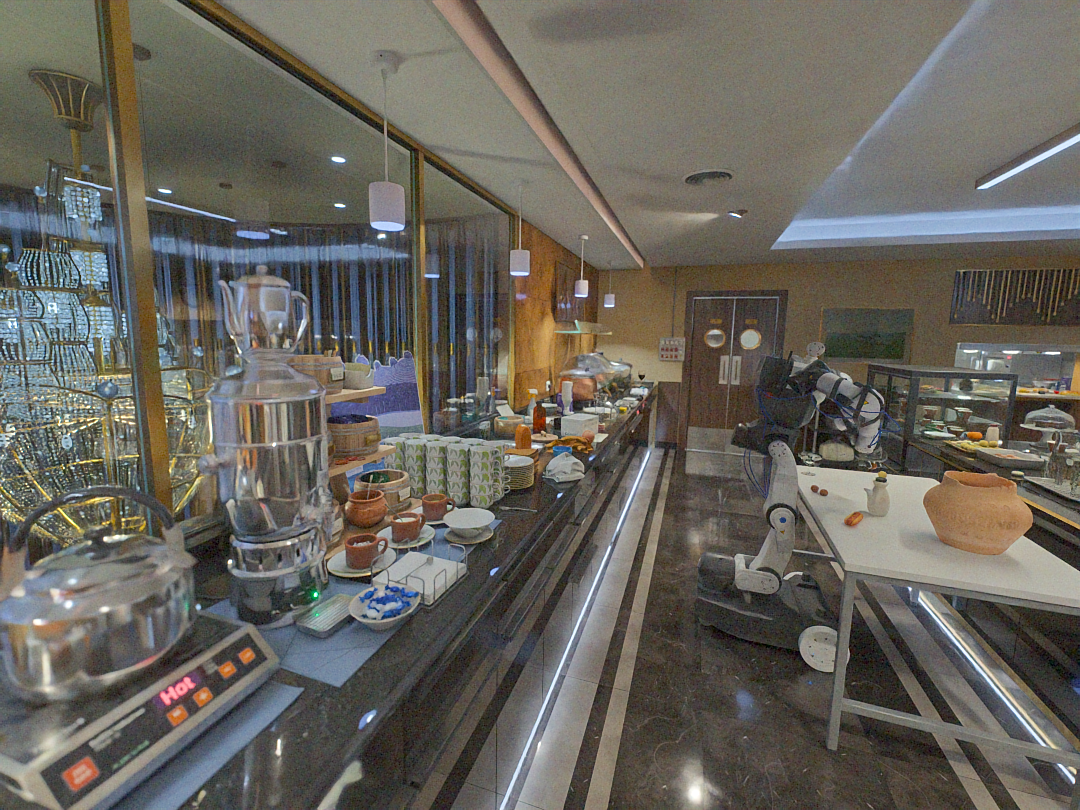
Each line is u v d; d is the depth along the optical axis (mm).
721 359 6049
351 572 1212
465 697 1126
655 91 1744
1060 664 1780
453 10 1349
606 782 1599
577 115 1946
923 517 2052
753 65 1567
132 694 680
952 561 1647
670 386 6242
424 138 2131
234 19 1313
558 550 1900
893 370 3409
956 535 1723
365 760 791
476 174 2602
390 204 1521
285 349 993
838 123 1976
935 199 3812
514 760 1548
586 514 2290
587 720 1855
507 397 3548
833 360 5606
